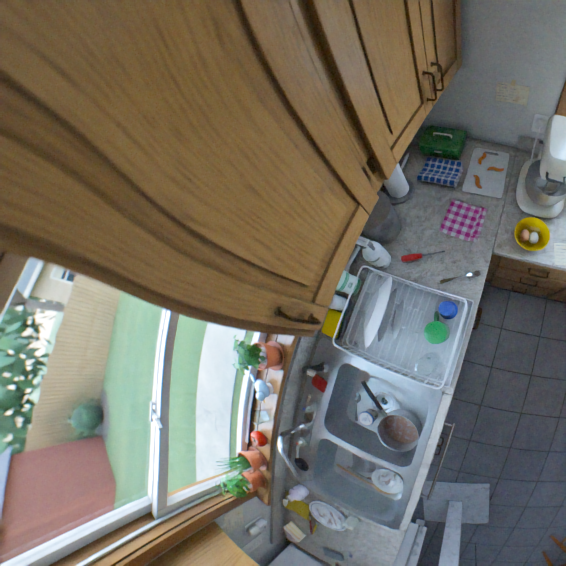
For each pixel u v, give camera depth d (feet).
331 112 1.118
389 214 2.845
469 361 4.891
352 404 2.495
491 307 5.561
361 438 2.006
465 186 3.693
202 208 0.470
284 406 1.679
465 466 3.464
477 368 4.801
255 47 0.508
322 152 1.080
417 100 2.064
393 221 3.012
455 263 3.102
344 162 1.280
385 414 2.289
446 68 2.498
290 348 1.780
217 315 0.554
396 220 3.127
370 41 1.134
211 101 0.410
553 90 2.973
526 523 2.279
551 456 3.550
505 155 4.039
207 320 0.492
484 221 3.424
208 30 0.265
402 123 1.923
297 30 0.681
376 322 1.988
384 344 2.514
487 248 3.218
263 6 0.423
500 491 3.028
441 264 3.090
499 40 2.543
